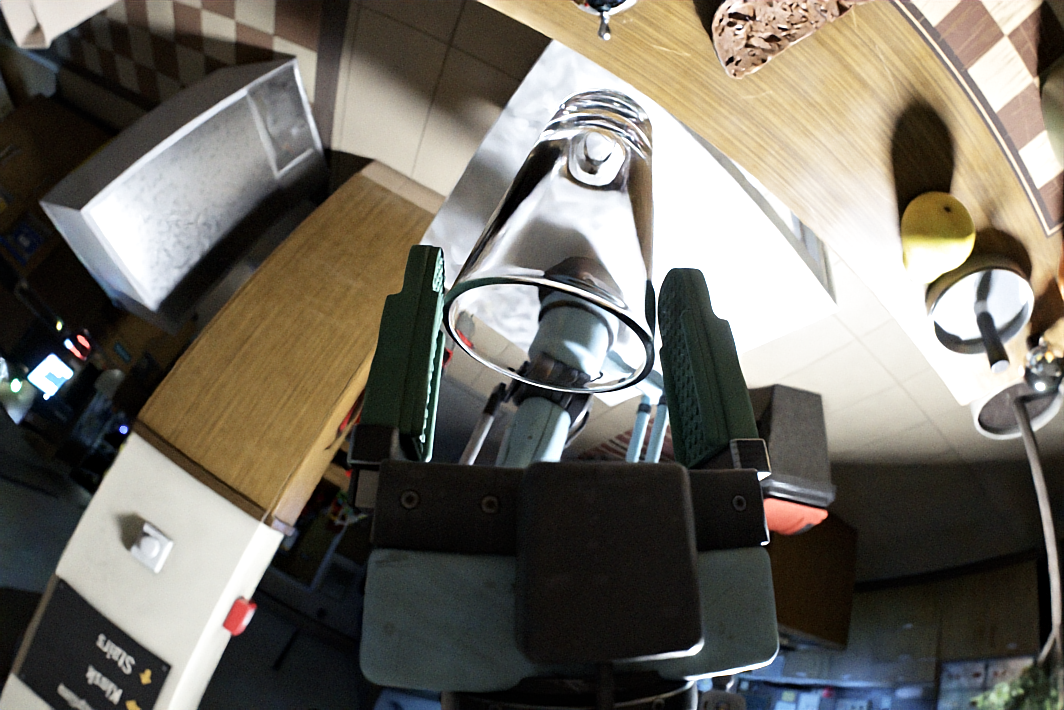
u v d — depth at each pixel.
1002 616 1.489
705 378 0.127
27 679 0.427
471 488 0.094
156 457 0.800
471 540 0.088
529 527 0.071
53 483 4.359
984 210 0.237
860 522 2.079
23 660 0.441
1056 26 0.104
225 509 0.829
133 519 0.723
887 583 2.554
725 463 0.117
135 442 0.788
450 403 2.742
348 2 0.940
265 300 1.049
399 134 1.283
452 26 0.940
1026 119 0.164
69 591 0.574
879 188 0.282
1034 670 0.393
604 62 0.305
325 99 1.246
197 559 0.758
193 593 0.723
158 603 0.678
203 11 1.023
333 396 1.028
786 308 0.540
